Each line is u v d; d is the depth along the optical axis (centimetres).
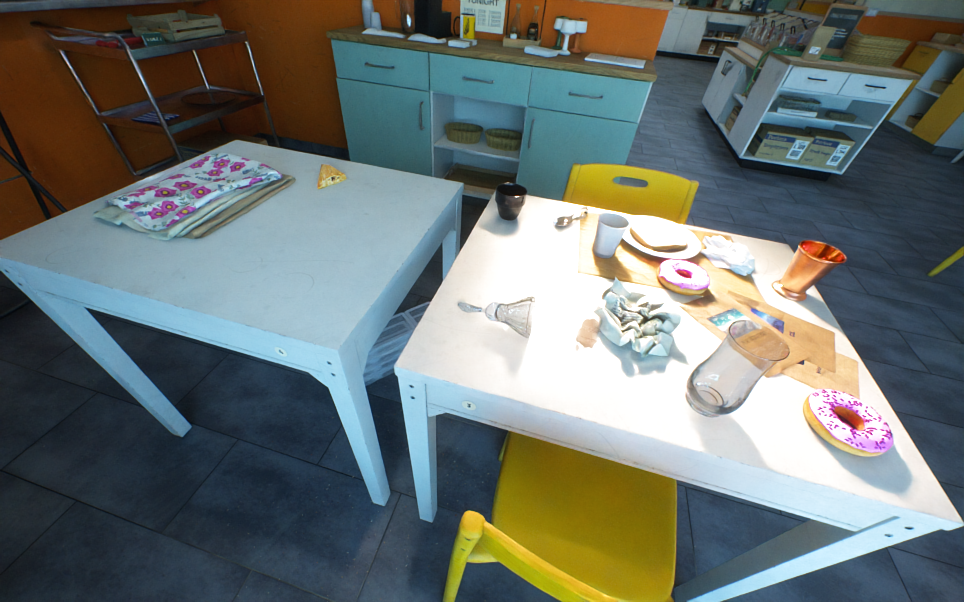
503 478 77.2
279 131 302.9
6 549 99.1
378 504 113.5
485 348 63.3
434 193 104.0
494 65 192.7
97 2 177.8
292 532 106.5
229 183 94.5
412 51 198.8
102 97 203.7
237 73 277.1
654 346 64.2
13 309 158.3
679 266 80.1
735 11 744.9
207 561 100.2
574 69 183.9
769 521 117.7
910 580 108.3
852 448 51.8
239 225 85.6
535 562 38.5
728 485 56.6
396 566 102.3
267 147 119.4
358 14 232.9
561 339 66.1
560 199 230.2
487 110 247.4
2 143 172.3
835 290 212.8
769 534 114.9
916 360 175.5
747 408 58.0
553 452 82.6
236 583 97.2
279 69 269.4
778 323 73.1
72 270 70.5
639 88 182.3
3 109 170.2
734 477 54.8
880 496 49.2
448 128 232.7
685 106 505.2
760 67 346.6
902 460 53.3
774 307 76.2
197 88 246.5
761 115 317.7
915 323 195.8
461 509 114.0
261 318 64.9
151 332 156.2
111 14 199.1
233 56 270.9
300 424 130.7
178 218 81.9
